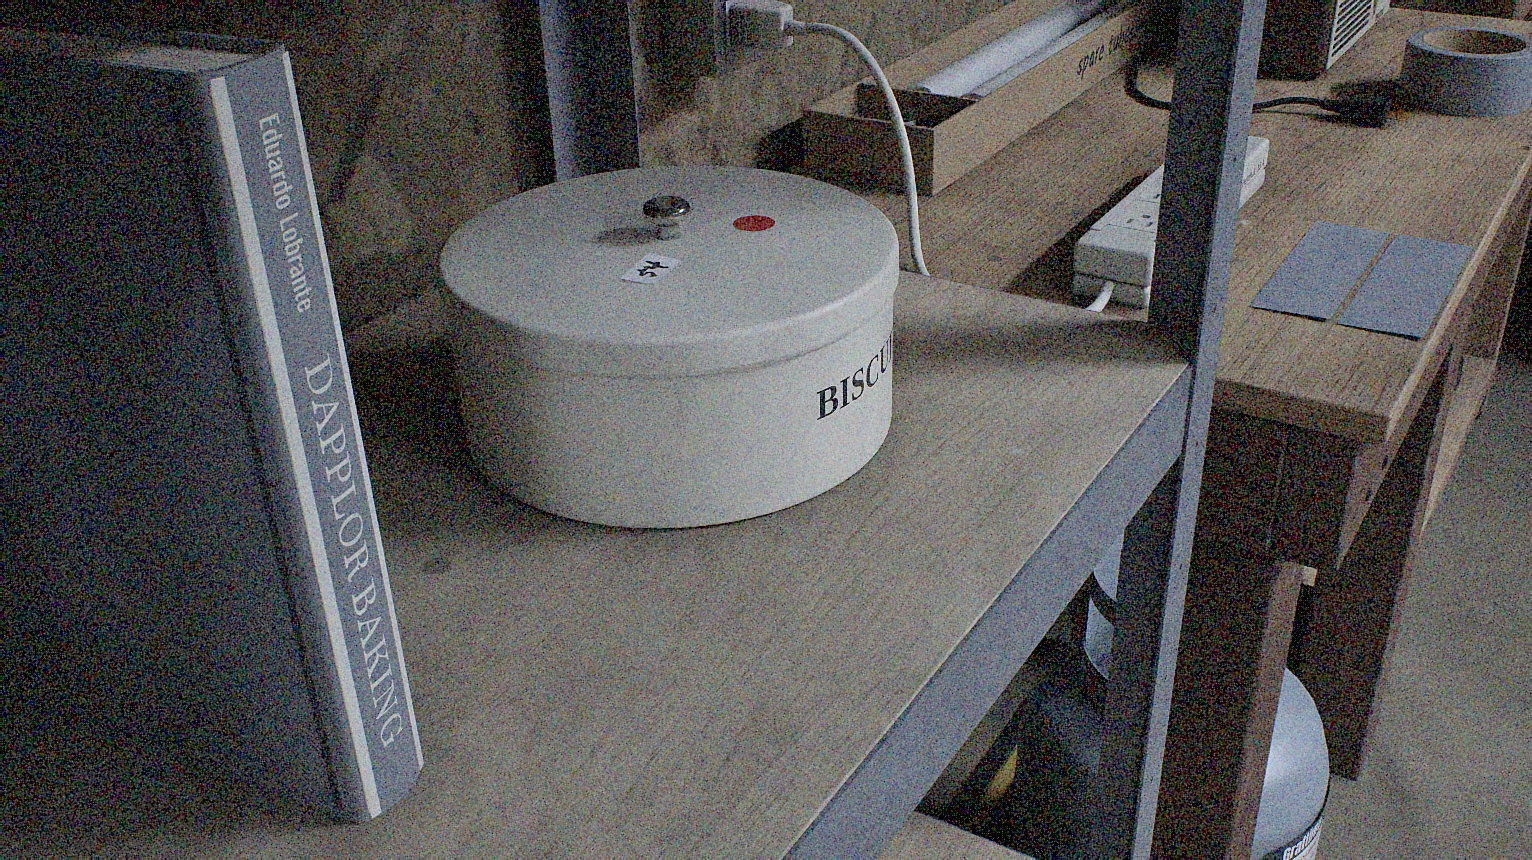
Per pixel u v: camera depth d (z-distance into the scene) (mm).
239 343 374
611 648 527
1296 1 1261
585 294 585
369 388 711
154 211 364
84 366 404
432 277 846
